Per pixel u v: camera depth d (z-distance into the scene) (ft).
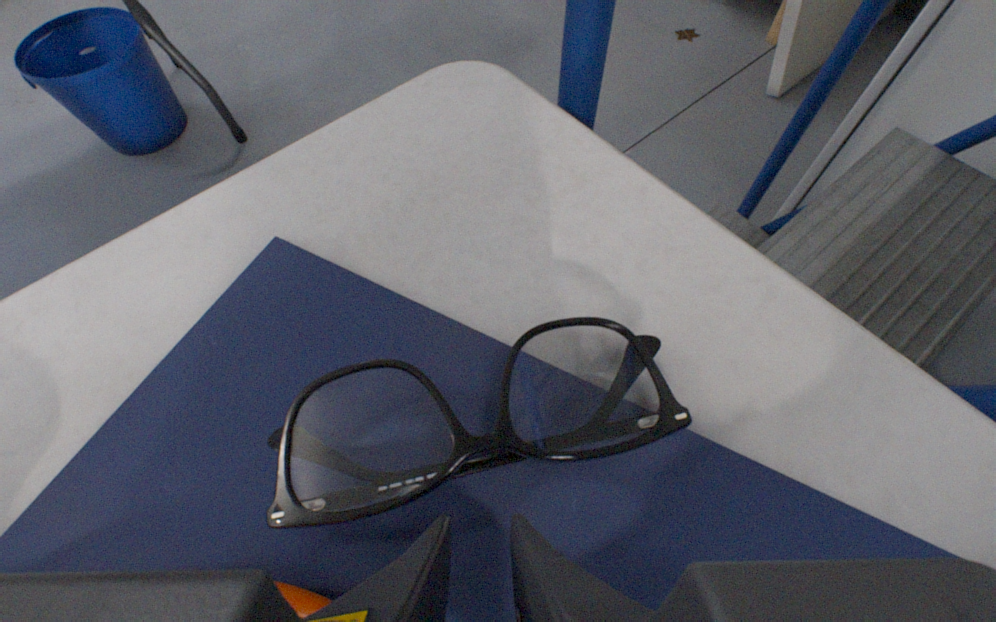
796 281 0.664
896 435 0.558
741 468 0.535
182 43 5.079
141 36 3.781
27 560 0.515
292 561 0.506
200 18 5.289
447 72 0.899
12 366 0.639
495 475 0.540
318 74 4.756
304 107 4.529
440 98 0.865
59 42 3.958
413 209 0.744
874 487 0.532
